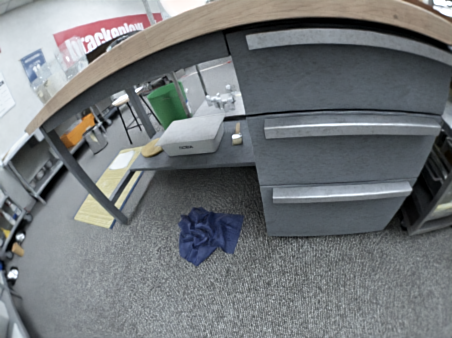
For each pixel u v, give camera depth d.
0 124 1.119
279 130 0.323
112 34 2.880
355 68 0.230
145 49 0.243
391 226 0.573
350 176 0.395
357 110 0.286
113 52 0.250
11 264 0.918
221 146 0.978
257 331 0.480
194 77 3.411
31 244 1.090
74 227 1.118
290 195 0.452
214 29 0.209
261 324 0.497
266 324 0.492
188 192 1.088
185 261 0.766
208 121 1.007
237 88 2.212
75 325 0.533
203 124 0.996
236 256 0.730
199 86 2.754
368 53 0.203
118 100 1.584
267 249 0.716
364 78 0.236
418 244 0.448
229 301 0.593
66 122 2.267
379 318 0.342
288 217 0.570
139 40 0.232
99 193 0.860
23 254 1.005
